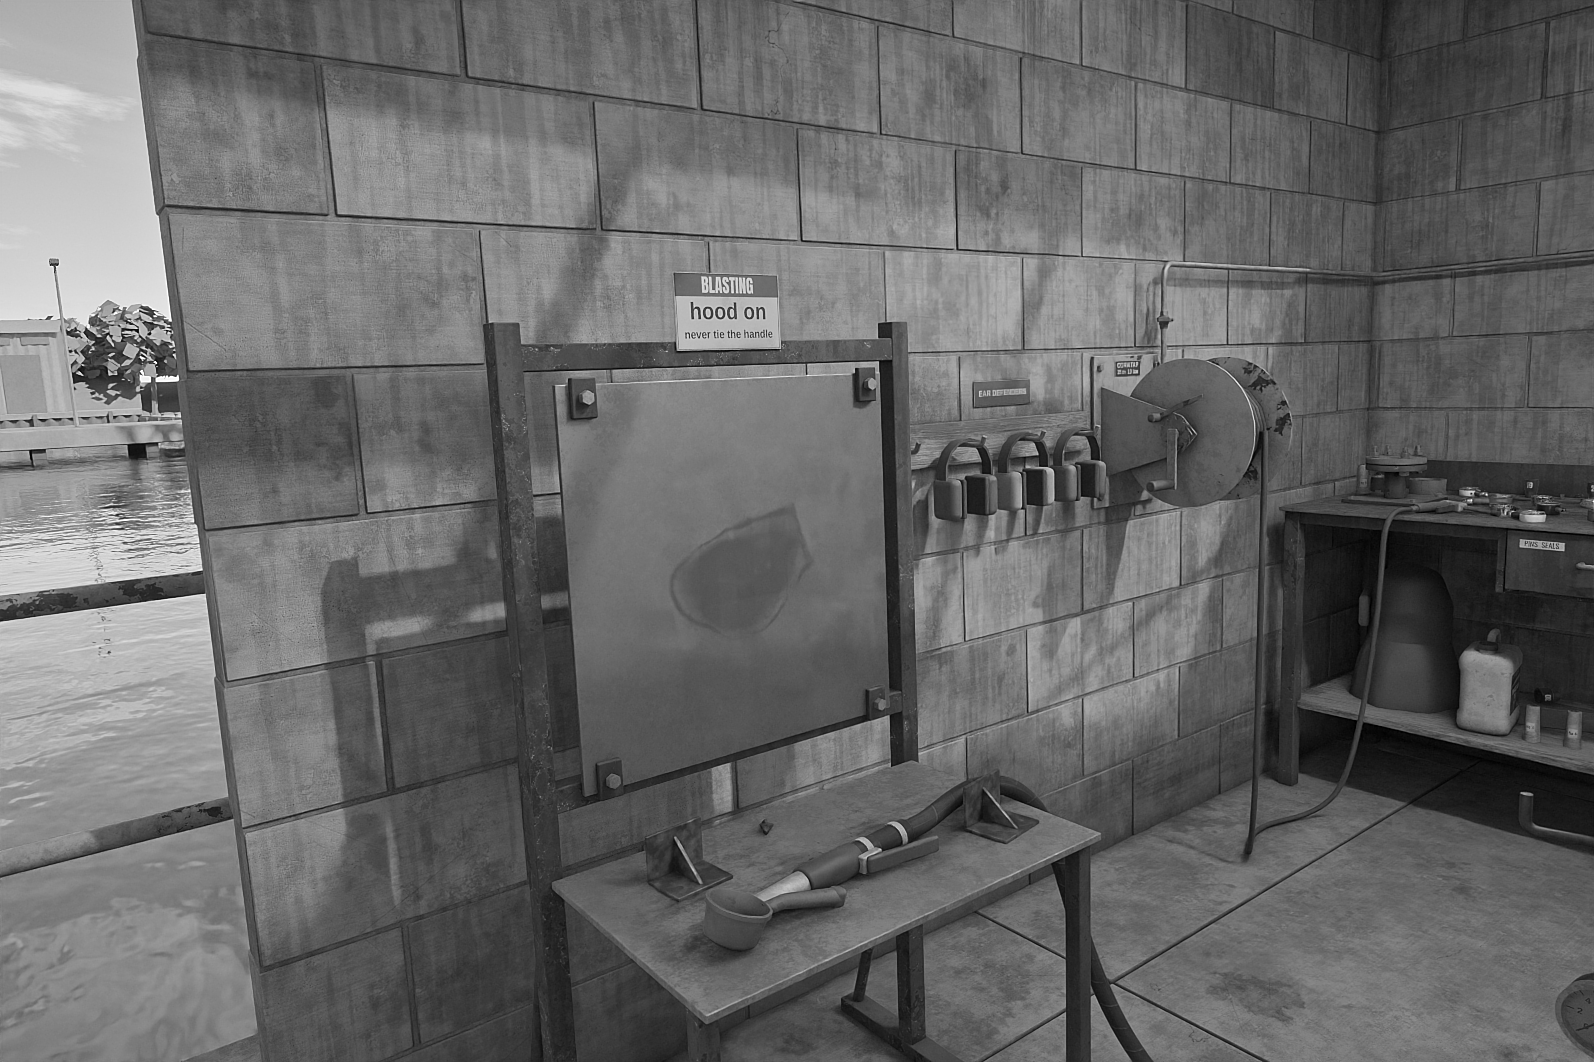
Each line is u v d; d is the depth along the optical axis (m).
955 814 1.757
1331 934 2.481
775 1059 2.109
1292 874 2.788
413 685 1.746
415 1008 1.802
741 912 1.407
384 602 1.706
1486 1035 2.093
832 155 2.168
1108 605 2.877
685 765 1.691
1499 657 2.908
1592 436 3.159
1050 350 2.638
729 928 1.331
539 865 1.563
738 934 1.332
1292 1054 2.060
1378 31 3.473
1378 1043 2.082
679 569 1.650
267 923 1.642
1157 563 2.989
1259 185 3.130
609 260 1.889
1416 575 3.187
